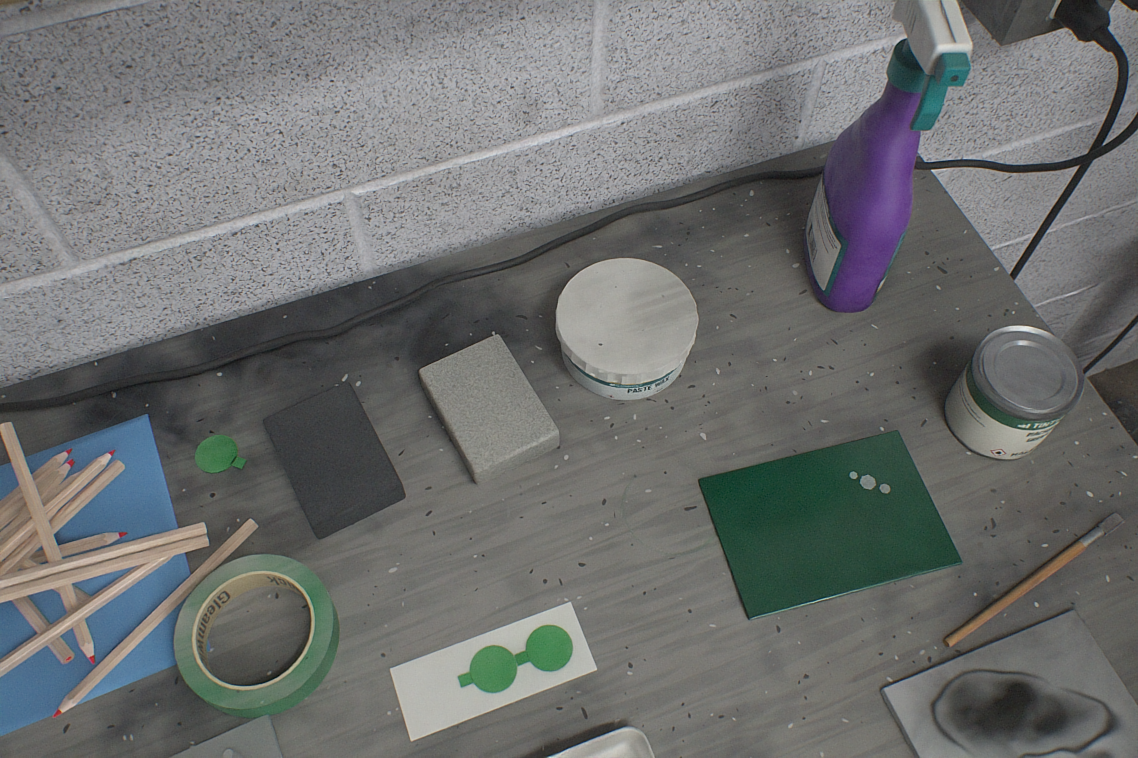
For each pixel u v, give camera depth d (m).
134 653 0.693
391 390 0.798
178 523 0.741
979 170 1.096
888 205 0.731
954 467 0.764
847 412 0.788
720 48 0.797
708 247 0.870
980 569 0.724
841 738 0.665
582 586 0.717
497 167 0.816
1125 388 1.818
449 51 0.702
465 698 0.677
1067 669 0.680
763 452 0.771
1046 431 0.731
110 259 0.750
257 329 0.827
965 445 0.770
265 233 0.782
